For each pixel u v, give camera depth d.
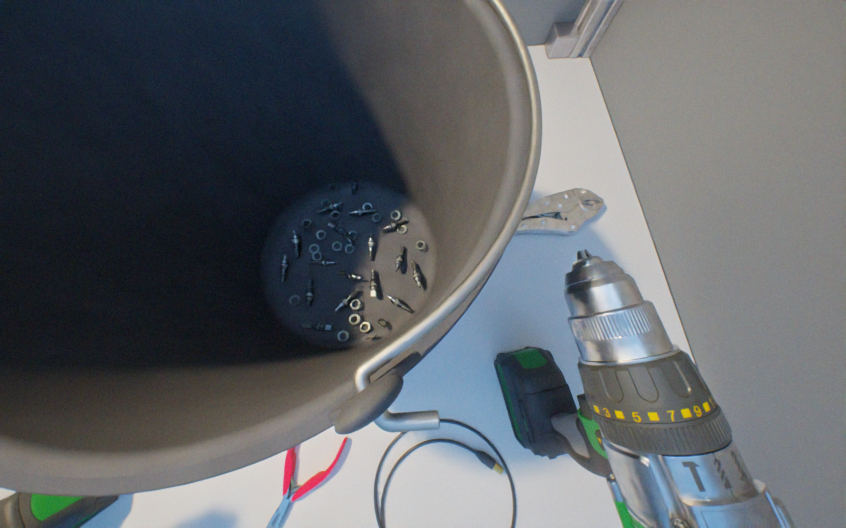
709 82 0.292
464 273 0.090
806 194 0.228
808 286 0.231
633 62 0.384
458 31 0.144
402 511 0.291
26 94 0.146
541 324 0.345
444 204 0.273
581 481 0.299
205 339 0.203
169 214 0.229
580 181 0.402
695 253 0.322
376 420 0.065
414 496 0.295
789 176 0.237
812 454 0.238
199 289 0.240
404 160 0.302
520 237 0.378
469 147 0.176
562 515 0.290
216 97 0.224
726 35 0.273
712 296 0.307
